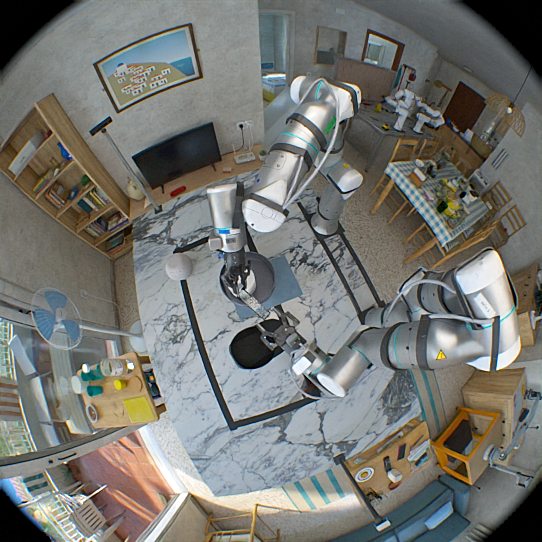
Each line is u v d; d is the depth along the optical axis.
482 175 1.565
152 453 1.173
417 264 1.770
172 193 1.475
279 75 2.956
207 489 1.053
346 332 0.875
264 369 0.832
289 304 0.931
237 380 0.816
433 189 1.208
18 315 0.475
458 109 2.023
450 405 1.200
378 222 1.952
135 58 0.467
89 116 0.654
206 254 1.032
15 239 0.502
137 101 0.797
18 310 0.494
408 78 1.722
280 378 0.816
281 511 0.944
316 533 0.748
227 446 0.697
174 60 0.635
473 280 0.165
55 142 0.592
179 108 1.049
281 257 1.009
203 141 1.307
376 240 1.873
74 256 1.202
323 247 1.020
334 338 0.869
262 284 0.961
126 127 0.950
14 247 0.493
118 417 0.714
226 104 1.188
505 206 1.342
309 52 1.382
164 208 1.166
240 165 1.607
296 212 1.110
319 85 0.308
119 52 0.349
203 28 0.459
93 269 1.465
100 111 0.684
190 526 0.610
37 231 0.740
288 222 1.086
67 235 1.131
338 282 0.960
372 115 1.740
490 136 1.561
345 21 0.785
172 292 0.965
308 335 0.879
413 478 0.920
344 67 1.434
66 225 1.097
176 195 1.513
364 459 1.032
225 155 1.677
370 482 0.746
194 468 1.148
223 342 0.877
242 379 0.818
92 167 0.943
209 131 1.242
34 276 0.681
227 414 0.758
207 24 0.435
